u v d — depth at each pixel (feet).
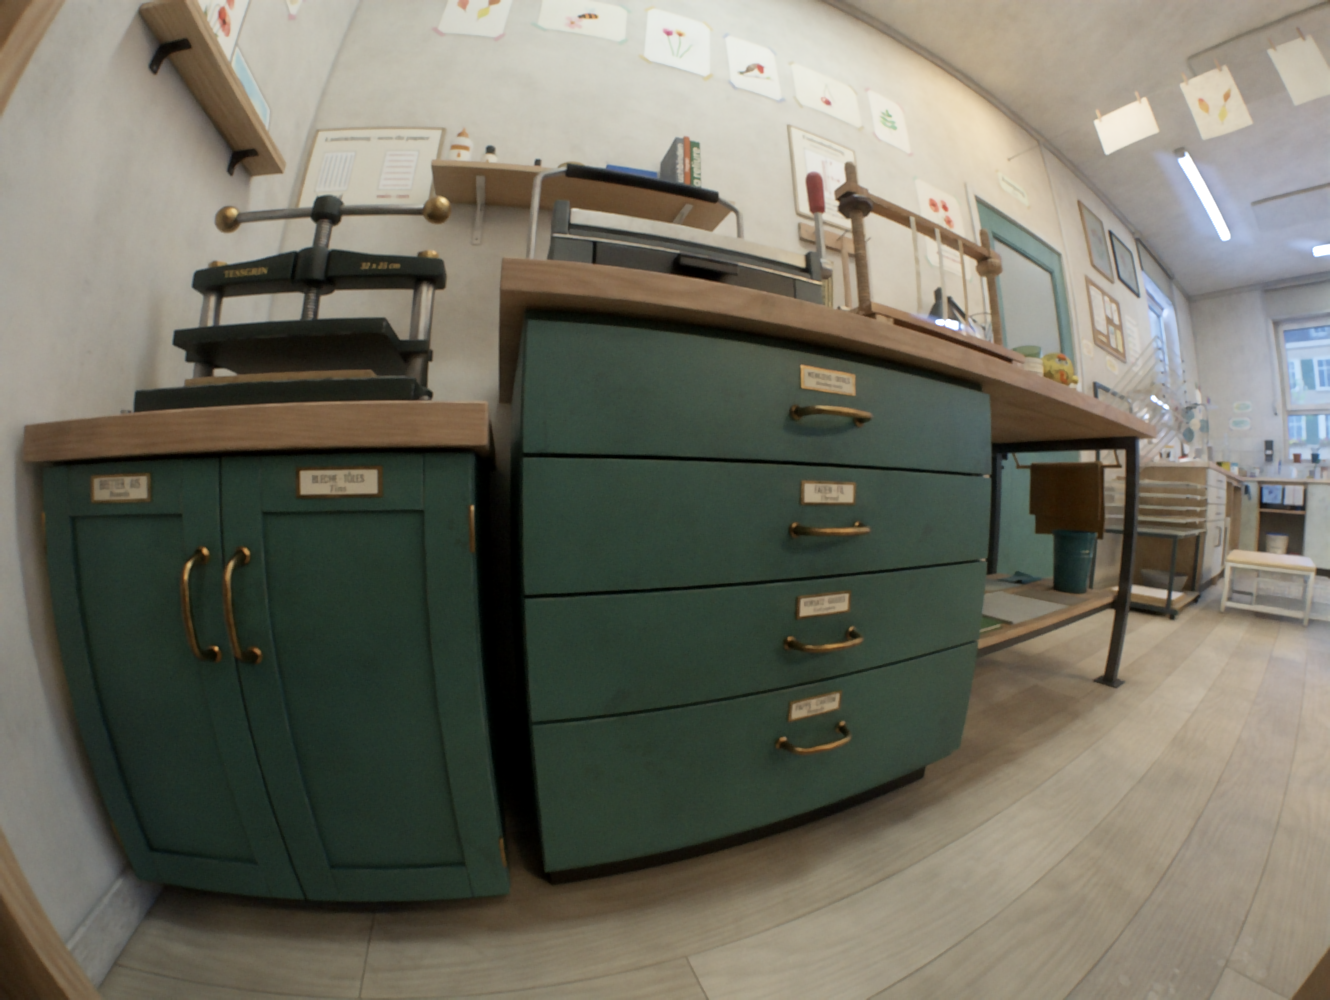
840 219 4.644
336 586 1.426
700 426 1.830
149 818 1.132
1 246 0.585
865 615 2.173
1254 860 1.054
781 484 1.965
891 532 2.193
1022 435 4.363
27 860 0.578
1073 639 5.200
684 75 3.956
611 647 1.772
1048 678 4.120
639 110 3.843
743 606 1.944
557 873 1.989
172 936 1.021
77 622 1.025
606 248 1.685
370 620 1.471
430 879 1.541
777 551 1.979
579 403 1.675
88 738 1.025
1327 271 5.118
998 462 5.274
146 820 1.125
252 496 1.288
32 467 0.938
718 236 1.867
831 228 4.634
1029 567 6.259
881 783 2.427
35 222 0.706
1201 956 0.781
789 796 2.118
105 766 1.050
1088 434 3.785
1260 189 4.445
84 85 0.642
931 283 5.188
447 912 1.703
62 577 0.996
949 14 4.264
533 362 1.611
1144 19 2.738
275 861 1.318
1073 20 3.442
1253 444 8.818
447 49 3.155
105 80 0.732
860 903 1.788
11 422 0.810
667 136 3.959
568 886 1.986
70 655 1.007
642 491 1.772
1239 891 0.952
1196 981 0.691
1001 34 4.301
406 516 1.496
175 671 1.210
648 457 2.493
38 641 0.929
